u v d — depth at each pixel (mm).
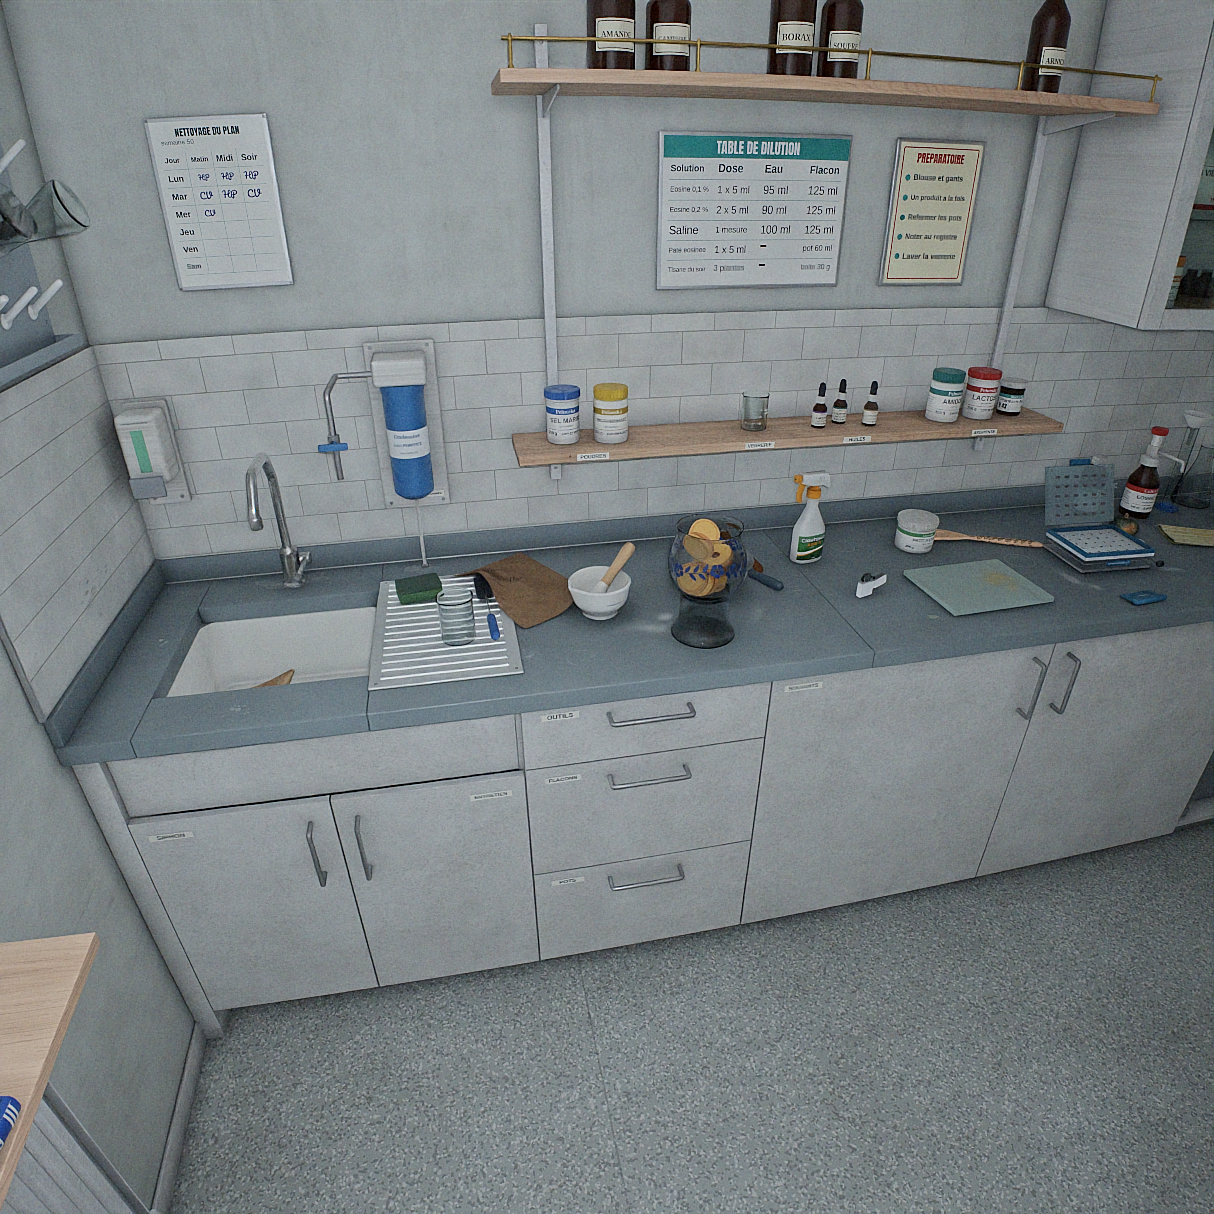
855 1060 1669
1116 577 1773
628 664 1468
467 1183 1456
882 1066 1655
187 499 1678
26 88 1287
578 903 1720
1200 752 1944
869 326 1820
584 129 1512
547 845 1612
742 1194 1436
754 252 1686
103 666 1421
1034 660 1632
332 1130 1540
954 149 1657
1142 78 1436
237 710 1343
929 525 1845
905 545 1889
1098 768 1878
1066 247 1791
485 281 1616
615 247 1634
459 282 1607
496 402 1734
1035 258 1828
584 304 1680
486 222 1561
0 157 1186
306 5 1320
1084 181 1708
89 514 1440
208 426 1631
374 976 1708
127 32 1282
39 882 1158
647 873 1717
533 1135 1538
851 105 1583
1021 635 1561
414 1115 1571
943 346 1882
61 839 1239
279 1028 1737
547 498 1871
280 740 1326
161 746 1284
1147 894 2041
